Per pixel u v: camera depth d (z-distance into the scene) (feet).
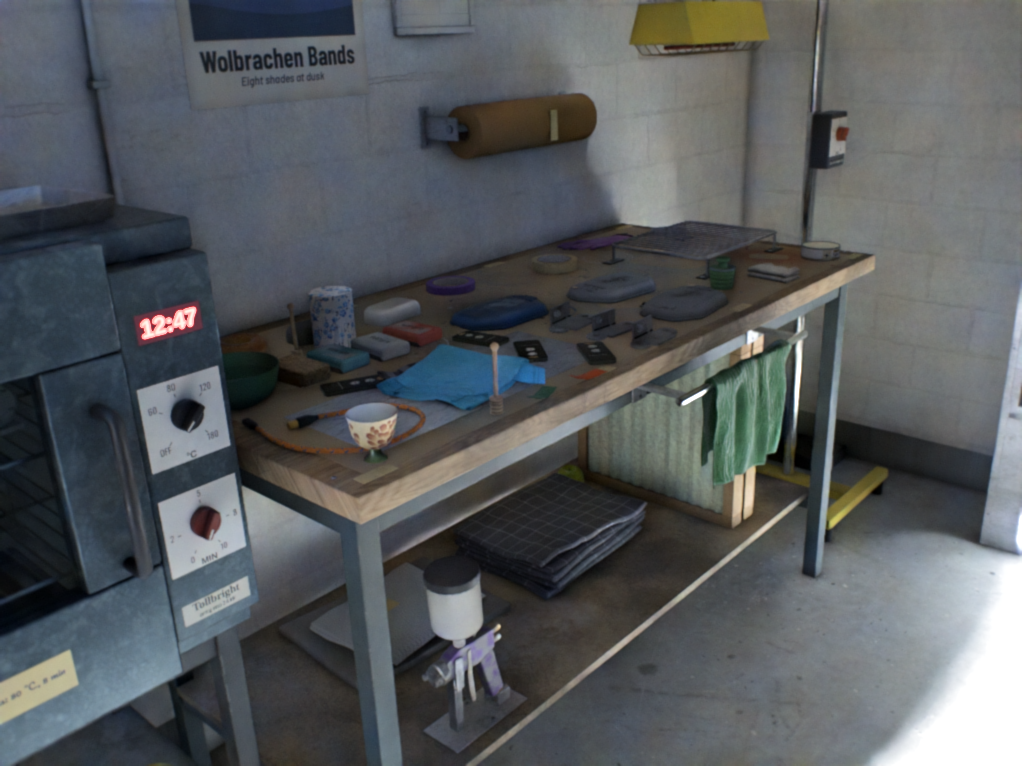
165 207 5.602
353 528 4.127
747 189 10.761
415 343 5.667
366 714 4.532
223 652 4.410
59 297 3.325
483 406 4.743
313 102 6.220
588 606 6.822
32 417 4.454
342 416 4.684
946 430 10.021
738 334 6.048
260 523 6.627
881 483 9.925
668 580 7.103
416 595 6.808
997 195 9.023
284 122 6.088
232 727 4.553
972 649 7.473
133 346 3.616
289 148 6.158
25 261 3.211
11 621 3.569
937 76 9.072
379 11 6.460
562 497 7.820
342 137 6.455
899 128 9.451
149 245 3.681
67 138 5.093
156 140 5.472
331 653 6.316
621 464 8.425
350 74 6.388
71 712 3.696
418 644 6.294
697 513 7.977
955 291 9.546
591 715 6.929
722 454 5.745
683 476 7.989
